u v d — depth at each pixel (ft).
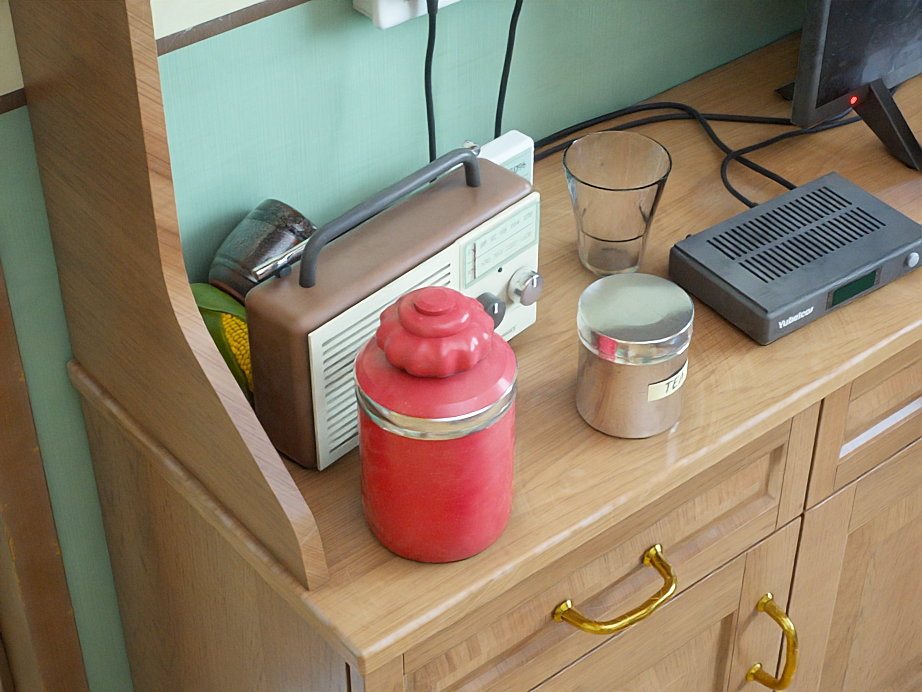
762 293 4.791
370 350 4.018
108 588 5.352
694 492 4.648
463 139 5.373
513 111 5.456
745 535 4.958
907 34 5.483
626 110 5.737
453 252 4.395
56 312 4.682
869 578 5.673
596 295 4.457
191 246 4.874
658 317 4.385
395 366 3.914
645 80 5.800
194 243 4.876
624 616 4.472
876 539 5.567
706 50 5.931
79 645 5.357
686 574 4.847
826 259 4.912
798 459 4.934
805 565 5.307
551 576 4.393
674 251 4.968
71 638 5.318
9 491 4.857
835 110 5.439
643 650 4.908
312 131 4.952
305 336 4.134
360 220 4.244
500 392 3.938
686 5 5.743
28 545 5.007
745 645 5.316
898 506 5.583
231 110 4.723
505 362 3.993
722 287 4.843
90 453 5.020
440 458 3.954
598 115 5.734
